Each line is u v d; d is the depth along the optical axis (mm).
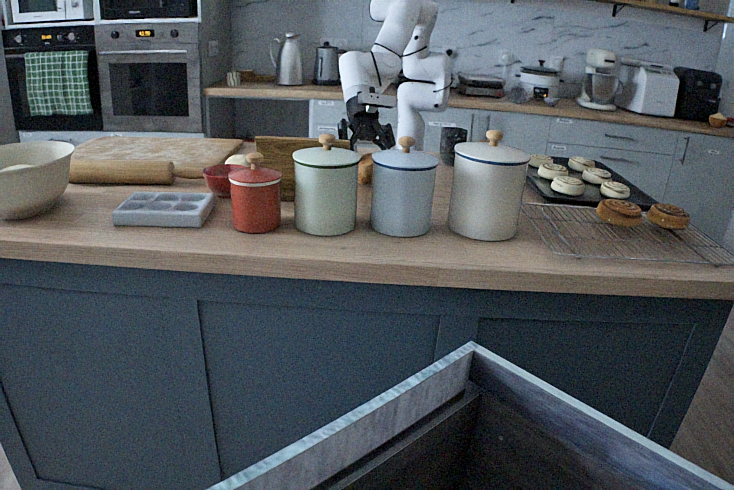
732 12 4226
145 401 1004
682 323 881
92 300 904
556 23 2970
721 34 2931
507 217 904
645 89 2698
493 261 843
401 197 882
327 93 2637
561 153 2747
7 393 1020
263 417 1007
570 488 704
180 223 900
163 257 824
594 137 2700
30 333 945
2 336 952
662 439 1008
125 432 1047
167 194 985
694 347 904
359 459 667
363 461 676
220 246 843
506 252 879
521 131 2705
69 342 949
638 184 2801
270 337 923
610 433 625
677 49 2986
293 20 3024
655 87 2695
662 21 2927
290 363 946
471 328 895
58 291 899
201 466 1071
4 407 1031
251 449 1048
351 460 654
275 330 916
